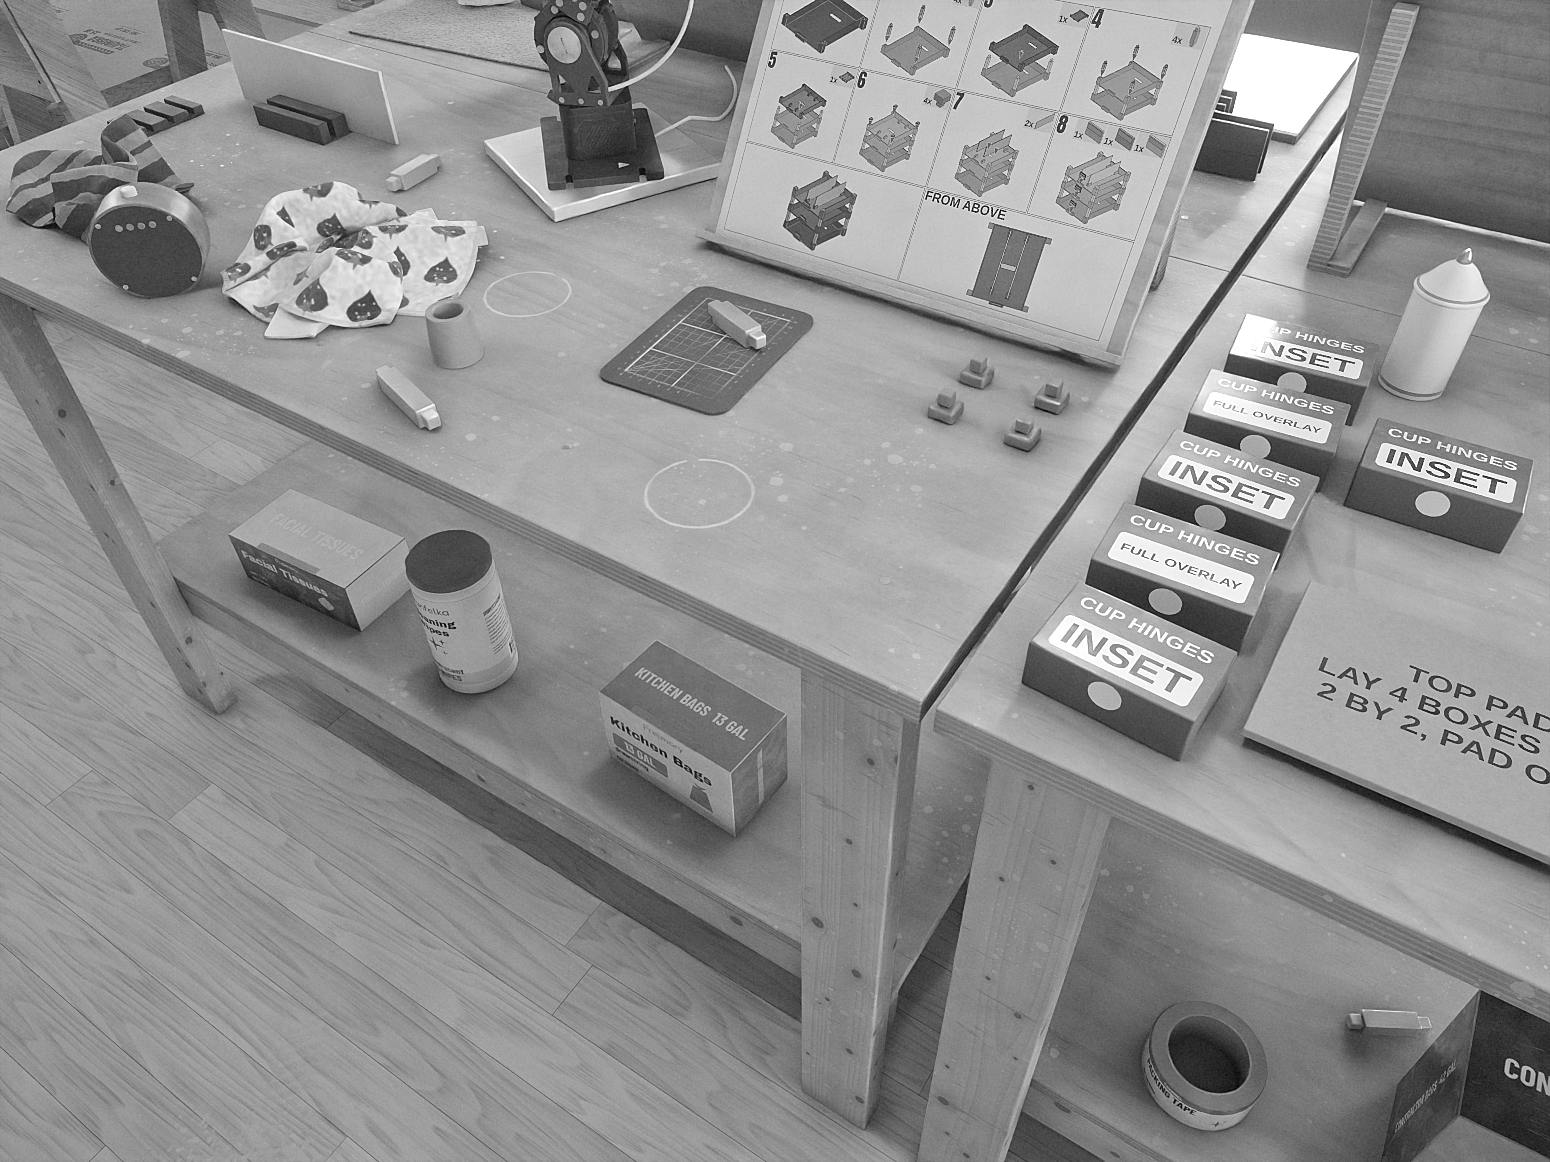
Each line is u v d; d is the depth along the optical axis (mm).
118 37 4161
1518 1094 932
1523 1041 963
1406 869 656
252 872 1658
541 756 1446
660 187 1277
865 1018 1188
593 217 1246
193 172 1346
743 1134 1385
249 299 1113
